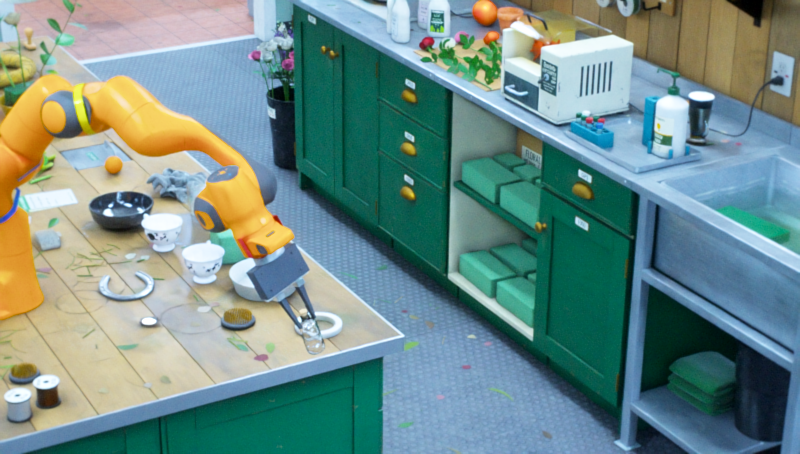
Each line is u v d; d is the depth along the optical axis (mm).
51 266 3677
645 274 4317
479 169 5175
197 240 3820
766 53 4566
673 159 4353
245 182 2927
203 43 8347
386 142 5601
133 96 3069
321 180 6180
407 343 5181
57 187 4134
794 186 4394
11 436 2966
